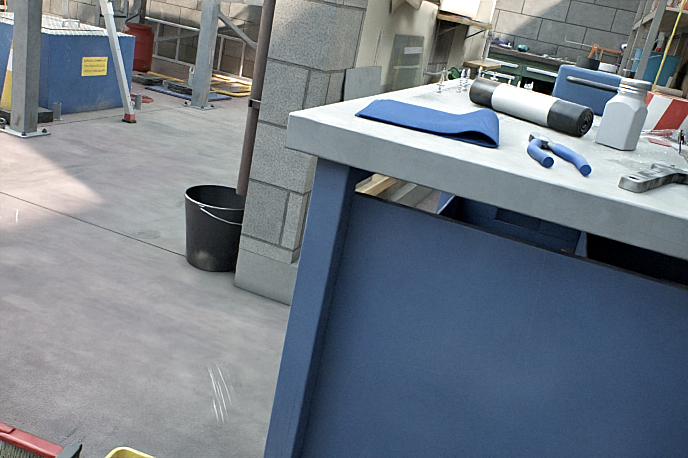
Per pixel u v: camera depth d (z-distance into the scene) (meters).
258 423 1.668
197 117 4.928
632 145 0.954
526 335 0.753
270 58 2.106
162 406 1.657
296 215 2.215
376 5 2.322
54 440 1.469
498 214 1.601
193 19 7.292
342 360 0.846
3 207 2.641
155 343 1.923
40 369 1.700
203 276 2.404
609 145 0.951
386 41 2.549
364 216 0.785
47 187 2.948
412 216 0.765
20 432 1.382
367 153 0.701
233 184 3.527
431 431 0.827
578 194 0.637
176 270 2.407
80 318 1.971
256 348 2.006
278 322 2.187
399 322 0.804
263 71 2.244
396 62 2.760
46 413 1.547
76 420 1.545
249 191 2.254
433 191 4.200
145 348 1.888
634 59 3.655
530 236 1.573
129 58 4.677
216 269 2.449
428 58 3.263
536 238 1.570
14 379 1.641
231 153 4.129
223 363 1.894
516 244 0.731
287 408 0.845
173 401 1.684
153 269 2.378
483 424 0.800
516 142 0.828
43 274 2.182
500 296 0.752
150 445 1.515
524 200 0.657
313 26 2.031
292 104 2.120
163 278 2.326
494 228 1.597
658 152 1.010
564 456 0.774
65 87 4.182
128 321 2.008
